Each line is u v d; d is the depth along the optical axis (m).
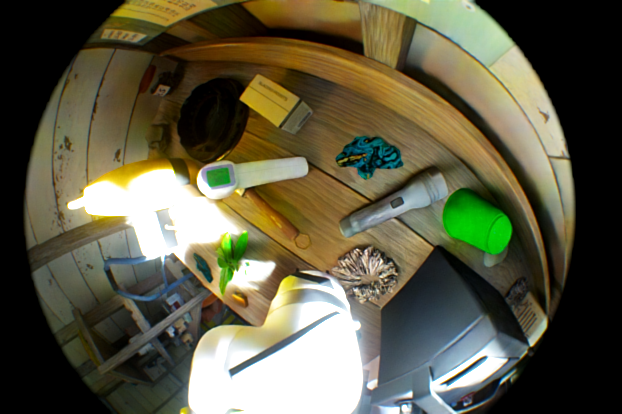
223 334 0.092
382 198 0.238
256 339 0.088
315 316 0.104
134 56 0.185
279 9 0.140
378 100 0.193
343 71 0.161
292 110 0.197
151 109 0.414
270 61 0.213
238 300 0.392
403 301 0.220
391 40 0.078
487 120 0.130
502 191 0.118
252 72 0.252
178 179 0.292
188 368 1.337
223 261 0.321
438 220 0.211
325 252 0.292
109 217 0.432
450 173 0.188
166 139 0.372
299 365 0.066
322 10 0.123
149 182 0.230
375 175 0.234
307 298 0.124
